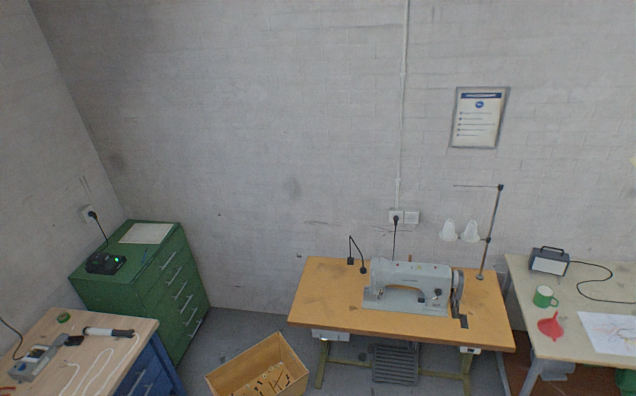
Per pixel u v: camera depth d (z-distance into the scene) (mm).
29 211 2044
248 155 2266
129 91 2173
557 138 1861
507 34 1648
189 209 2613
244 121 2140
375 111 1960
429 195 2183
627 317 1841
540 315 1887
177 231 2587
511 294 2491
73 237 2333
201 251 2836
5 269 1932
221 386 2473
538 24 1606
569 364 2203
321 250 2594
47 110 2120
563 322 1843
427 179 2127
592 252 2191
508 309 2572
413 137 2001
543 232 2178
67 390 1726
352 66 1853
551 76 1709
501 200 2113
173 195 2567
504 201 2113
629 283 2018
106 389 1717
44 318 2103
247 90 2030
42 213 2120
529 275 2115
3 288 1927
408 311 2083
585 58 1644
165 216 2698
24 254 2028
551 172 1965
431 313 2061
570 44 1625
